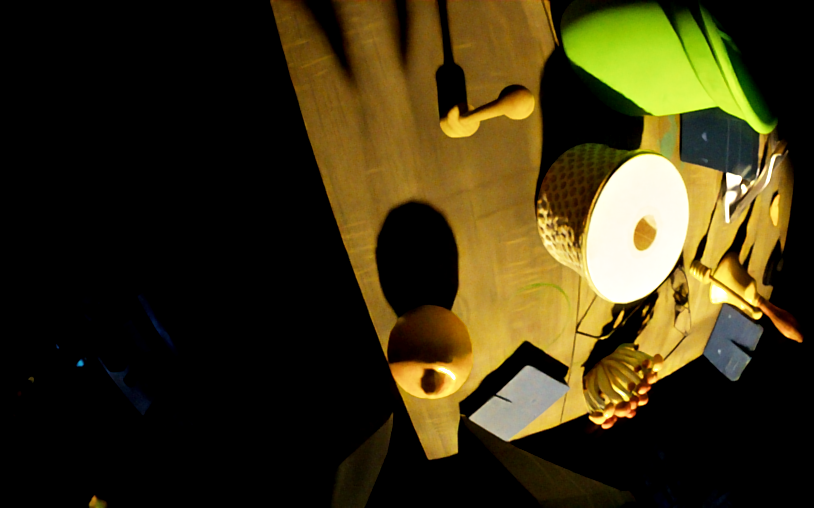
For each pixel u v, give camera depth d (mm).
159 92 675
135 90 646
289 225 959
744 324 216
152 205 874
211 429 1523
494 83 159
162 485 683
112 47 386
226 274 1031
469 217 204
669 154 175
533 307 243
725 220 198
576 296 240
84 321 1119
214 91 716
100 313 850
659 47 72
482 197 197
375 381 1306
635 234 159
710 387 845
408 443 1561
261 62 692
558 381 267
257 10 596
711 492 1222
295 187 900
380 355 1233
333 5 131
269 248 993
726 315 253
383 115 170
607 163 133
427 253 216
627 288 157
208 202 896
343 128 173
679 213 132
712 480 1021
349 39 144
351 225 204
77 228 656
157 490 1651
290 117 792
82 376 1367
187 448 1683
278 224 955
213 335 1166
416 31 142
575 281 232
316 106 165
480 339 256
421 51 149
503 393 269
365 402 1373
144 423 848
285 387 1318
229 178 865
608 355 273
